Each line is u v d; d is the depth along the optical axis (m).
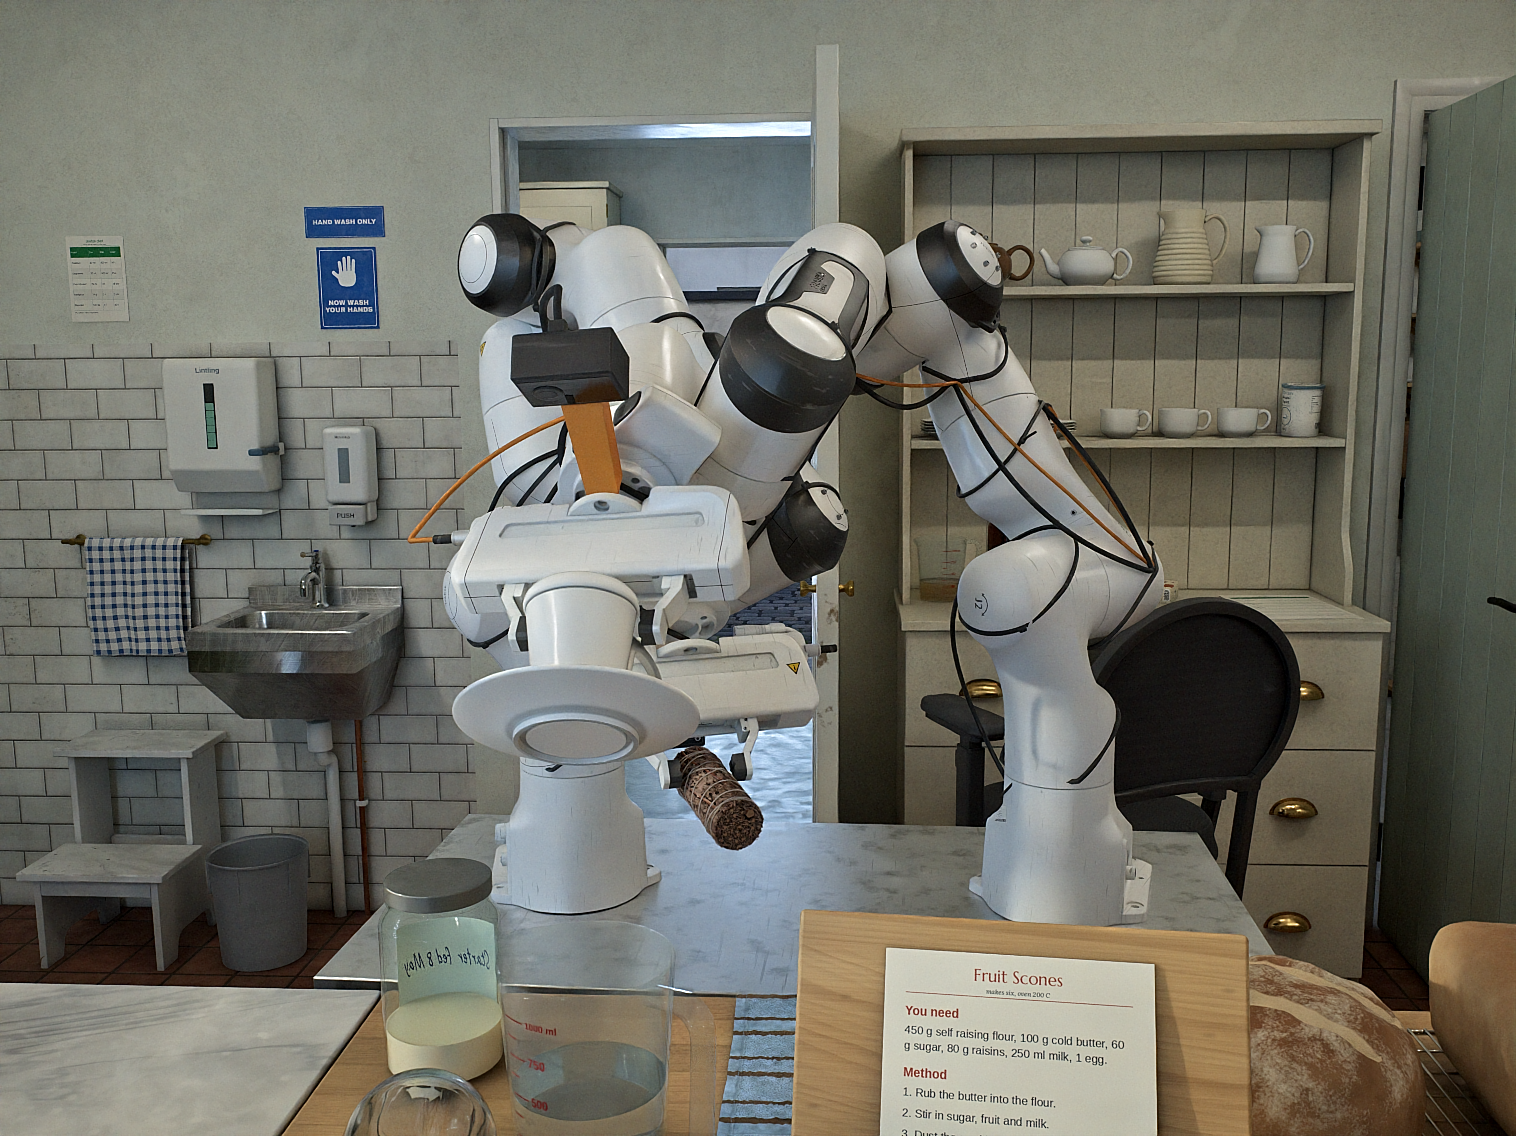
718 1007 1.138
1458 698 2.953
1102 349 3.238
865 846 1.581
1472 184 2.897
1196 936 0.748
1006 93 3.194
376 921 1.379
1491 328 2.801
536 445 1.389
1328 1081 0.844
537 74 3.251
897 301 1.321
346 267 3.346
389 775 3.544
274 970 3.255
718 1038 1.086
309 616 3.384
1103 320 3.227
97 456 3.461
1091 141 3.011
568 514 0.934
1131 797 2.239
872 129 3.224
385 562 3.457
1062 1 3.155
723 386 0.990
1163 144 3.061
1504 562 2.735
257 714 3.312
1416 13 3.113
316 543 3.461
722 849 1.575
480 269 1.339
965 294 1.298
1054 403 3.264
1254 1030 0.875
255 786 3.571
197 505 3.464
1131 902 1.389
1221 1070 0.733
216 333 3.394
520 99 3.263
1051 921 1.345
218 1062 1.055
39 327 3.419
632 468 0.949
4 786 3.614
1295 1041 0.862
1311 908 2.992
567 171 6.410
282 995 1.167
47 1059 1.062
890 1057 0.754
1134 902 1.389
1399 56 3.130
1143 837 1.603
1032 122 3.200
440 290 3.344
